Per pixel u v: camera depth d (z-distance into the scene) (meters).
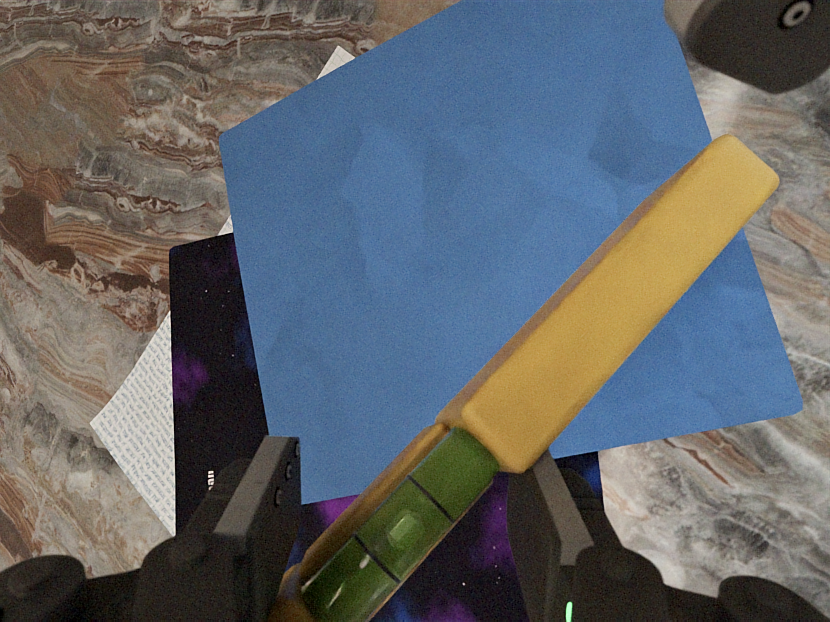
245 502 0.100
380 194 0.320
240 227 0.363
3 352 0.466
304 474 0.329
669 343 0.252
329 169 0.337
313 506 0.326
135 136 0.414
